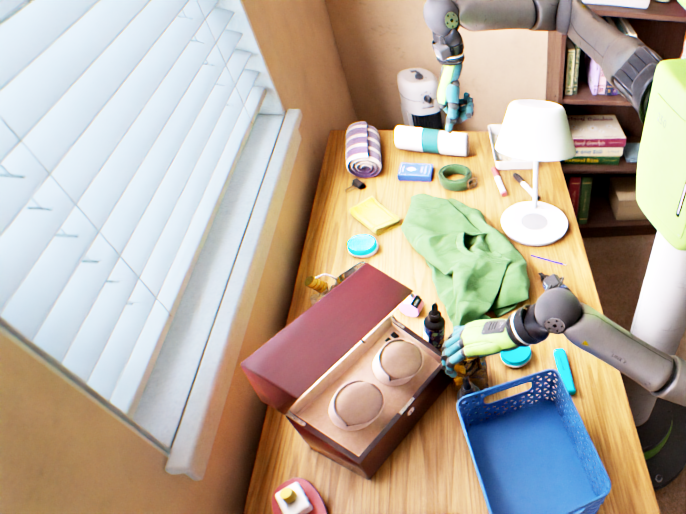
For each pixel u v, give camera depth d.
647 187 1.011
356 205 1.303
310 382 0.713
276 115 1.238
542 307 0.737
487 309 1.112
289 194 1.230
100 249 0.646
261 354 0.711
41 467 0.494
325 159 1.436
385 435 0.860
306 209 1.344
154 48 0.821
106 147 0.655
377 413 0.839
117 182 0.674
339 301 0.798
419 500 0.866
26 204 0.523
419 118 1.863
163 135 0.812
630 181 2.551
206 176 0.894
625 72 0.993
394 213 1.335
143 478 0.634
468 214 1.312
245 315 0.919
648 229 2.600
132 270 0.670
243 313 0.912
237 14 1.067
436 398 0.991
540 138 1.112
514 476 0.915
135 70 0.772
